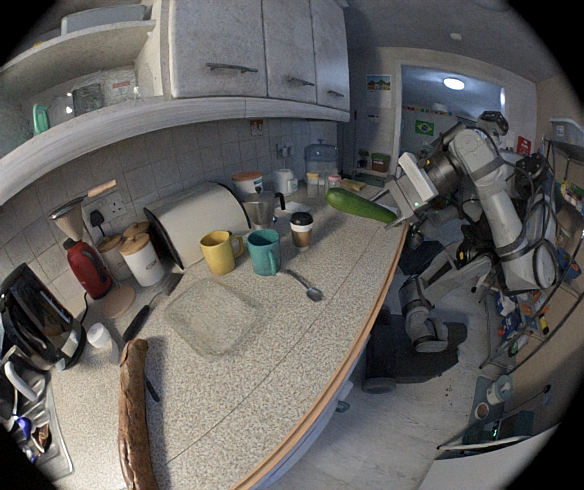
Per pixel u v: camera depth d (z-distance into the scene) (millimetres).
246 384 266
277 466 177
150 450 138
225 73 347
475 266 475
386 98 1557
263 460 157
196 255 546
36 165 125
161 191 604
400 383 825
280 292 442
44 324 171
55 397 128
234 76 368
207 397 241
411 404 720
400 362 841
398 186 355
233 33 295
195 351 316
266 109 496
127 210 522
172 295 441
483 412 436
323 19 470
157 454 136
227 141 747
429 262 1729
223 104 389
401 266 1741
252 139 847
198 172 699
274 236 497
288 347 324
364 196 940
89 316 354
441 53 848
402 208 355
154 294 442
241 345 331
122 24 121
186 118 340
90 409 156
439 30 525
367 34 1012
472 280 1419
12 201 161
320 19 459
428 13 390
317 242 607
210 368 288
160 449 146
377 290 420
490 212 210
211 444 173
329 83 676
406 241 780
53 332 190
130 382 206
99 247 425
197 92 323
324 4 422
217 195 628
